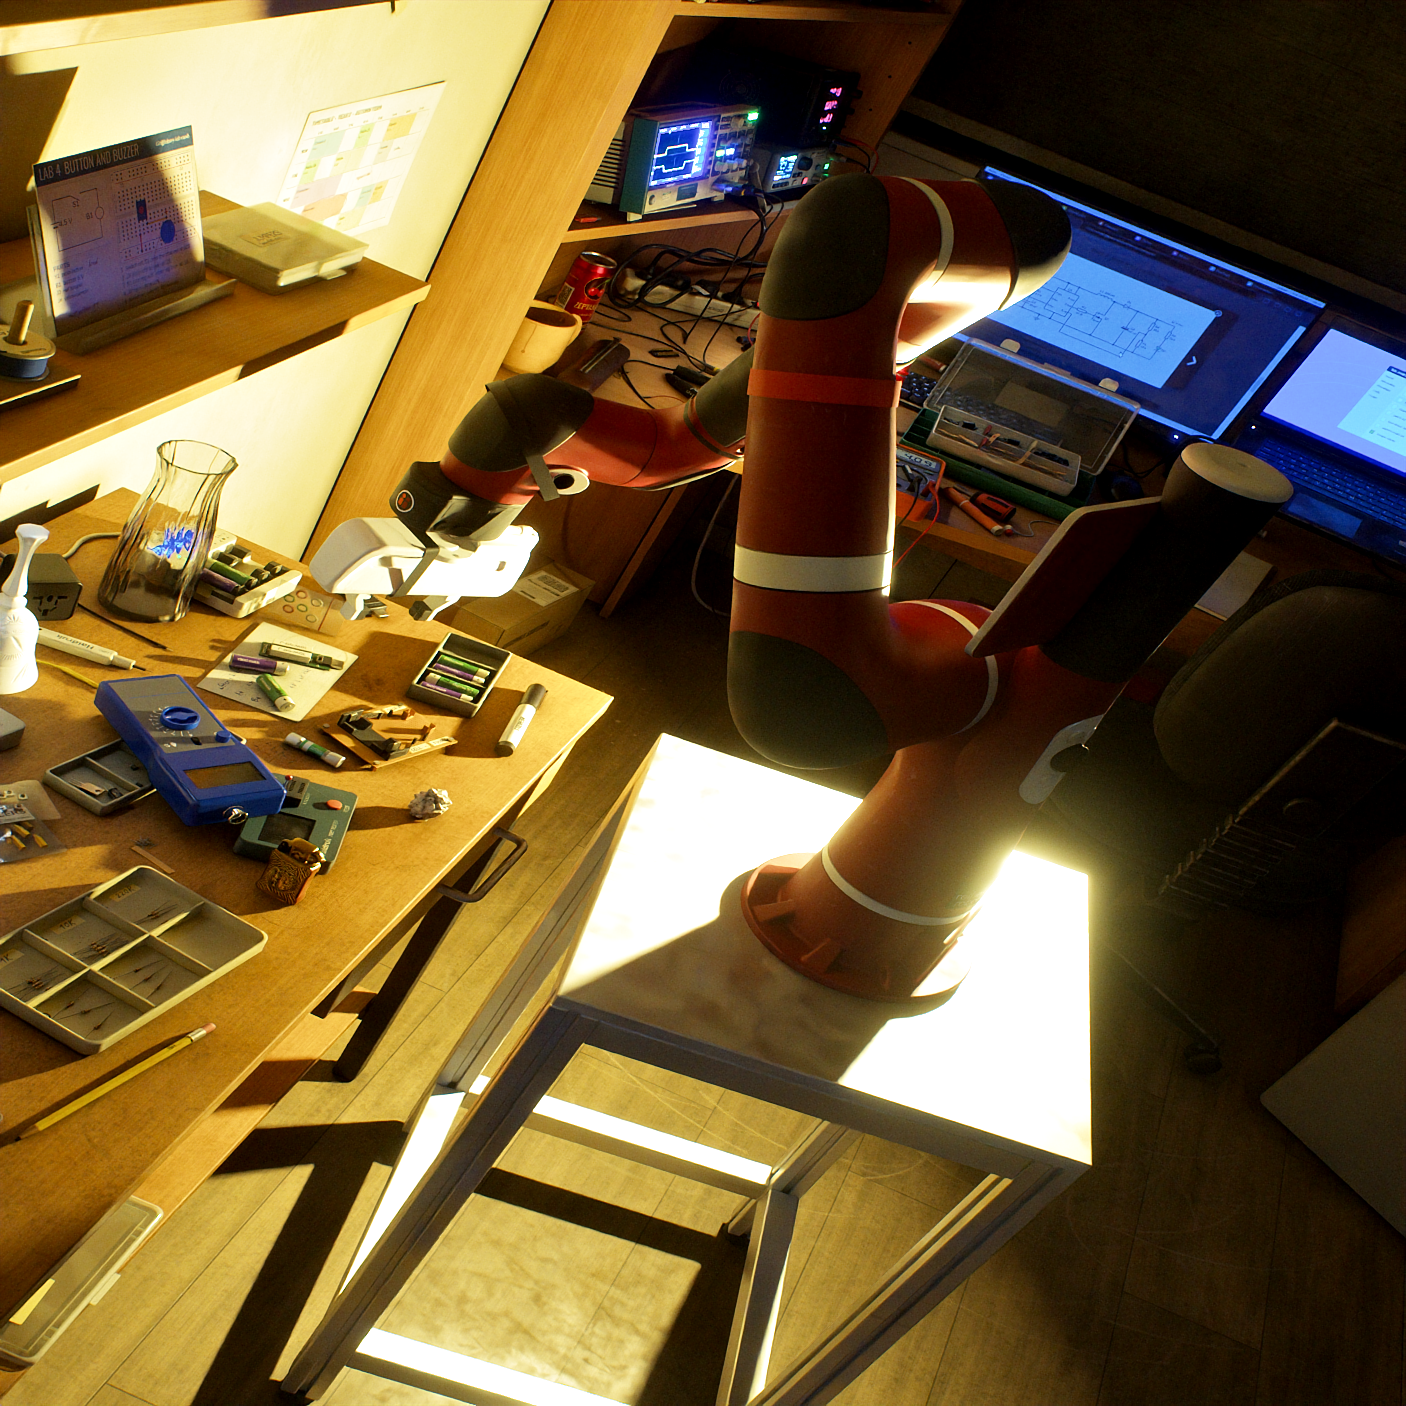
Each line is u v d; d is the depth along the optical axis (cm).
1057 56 314.4
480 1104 157.5
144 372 137.8
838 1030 155.3
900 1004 161.1
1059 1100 157.2
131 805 153.4
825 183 127.4
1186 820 264.5
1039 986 170.1
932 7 277.2
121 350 139.6
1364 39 300.0
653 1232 226.7
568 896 196.1
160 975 137.9
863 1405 215.1
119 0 100.4
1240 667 231.3
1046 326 301.4
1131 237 291.8
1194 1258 254.8
